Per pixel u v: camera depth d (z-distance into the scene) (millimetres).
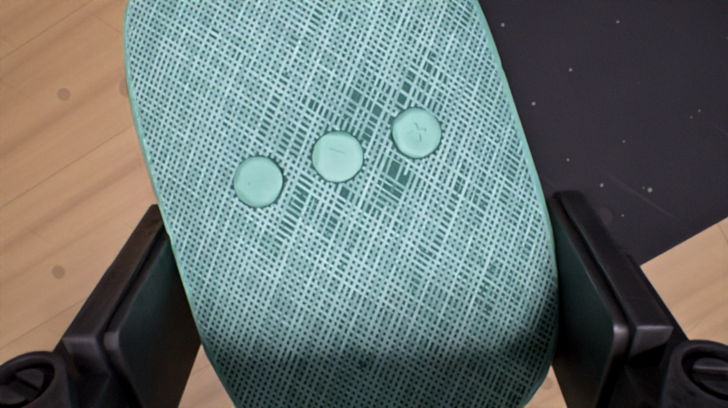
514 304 97
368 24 96
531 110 159
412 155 94
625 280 82
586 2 156
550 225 102
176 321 102
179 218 98
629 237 161
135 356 85
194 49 97
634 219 161
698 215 160
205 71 96
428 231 94
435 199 95
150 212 105
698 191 159
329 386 95
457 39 99
